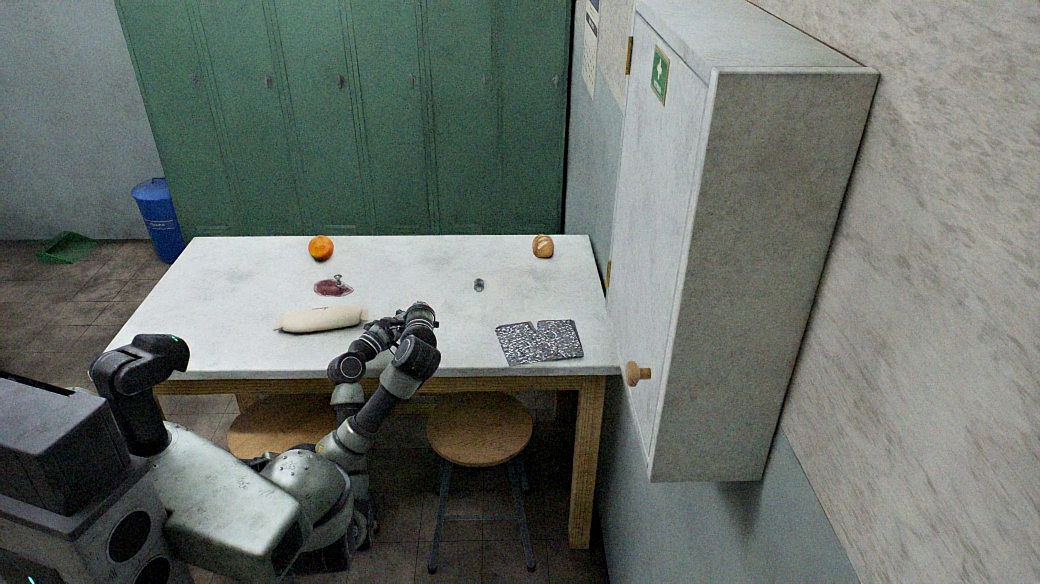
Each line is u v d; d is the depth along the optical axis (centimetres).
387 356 169.6
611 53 190.6
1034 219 41.2
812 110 58.8
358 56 279.3
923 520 52.3
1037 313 41.1
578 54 265.4
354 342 156.6
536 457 242.6
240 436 186.1
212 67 280.0
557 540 213.0
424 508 223.1
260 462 133.1
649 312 83.0
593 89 221.8
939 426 50.3
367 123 294.7
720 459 82.0
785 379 75.4
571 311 187.2
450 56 280.4
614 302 107.7
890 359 56.5
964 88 47.3
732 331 71.6
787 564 76.8
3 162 352.1
